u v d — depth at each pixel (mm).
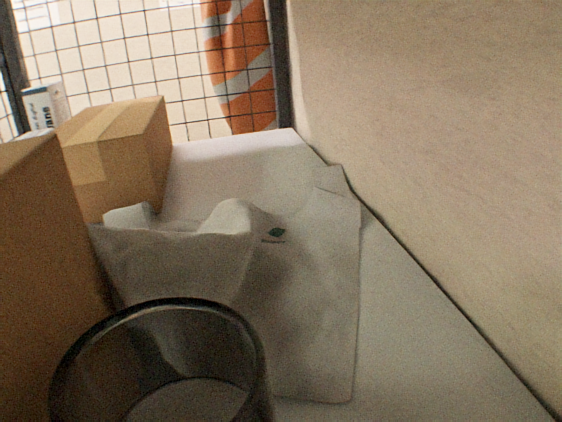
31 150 173
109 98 1902
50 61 1750
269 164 648
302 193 530
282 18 764
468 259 287
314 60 621
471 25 235
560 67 173
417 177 352
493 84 228
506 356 249
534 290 217
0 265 128
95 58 1803
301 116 782
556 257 196
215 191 559
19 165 157
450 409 213
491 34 219
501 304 251
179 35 1856
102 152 452
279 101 836
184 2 1793
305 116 748
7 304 127
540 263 210
